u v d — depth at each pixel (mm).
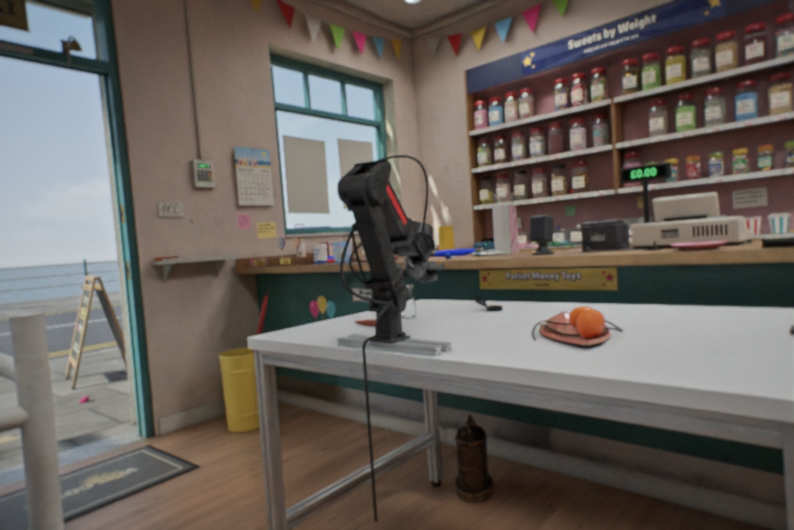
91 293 4378
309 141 4120
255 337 1528
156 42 3080
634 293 1923
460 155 4593
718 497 1832
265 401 1521
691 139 3415
